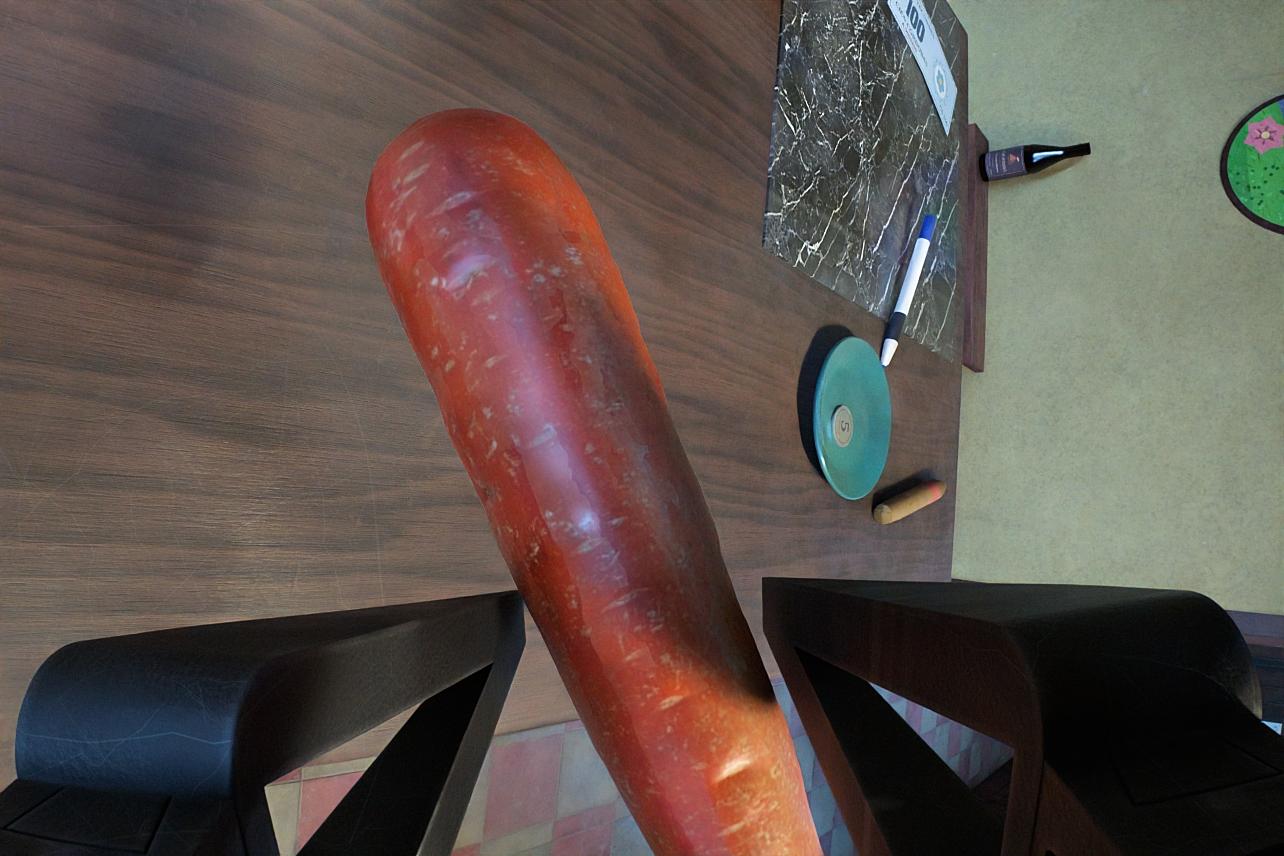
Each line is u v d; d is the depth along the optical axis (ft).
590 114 1.038
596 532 0.327
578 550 0.328
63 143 0.560
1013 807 0.170
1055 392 4.637
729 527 1.284
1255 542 3.748
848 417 1.580
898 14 1.889
